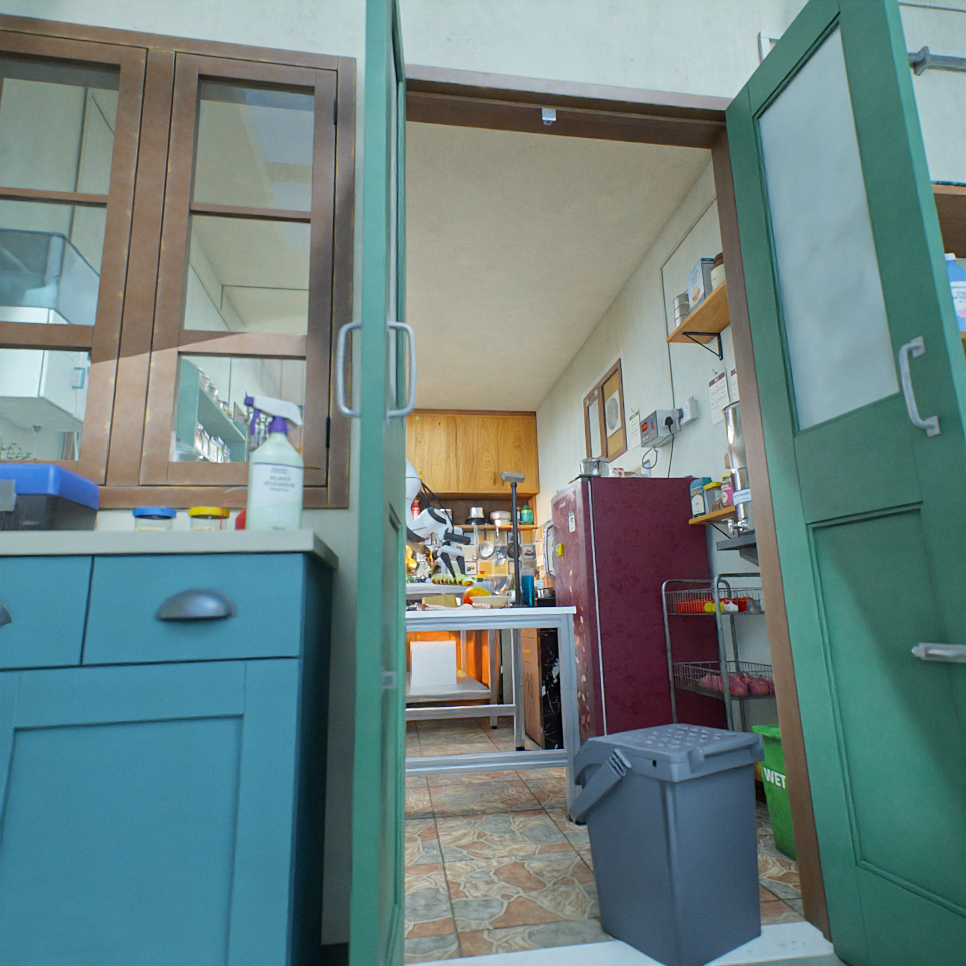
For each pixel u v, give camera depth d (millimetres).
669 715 2509
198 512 1173
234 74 1491
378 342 901
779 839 1789
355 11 1590
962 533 1019
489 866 1737
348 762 1215
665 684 2534
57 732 797
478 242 3323
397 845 1091
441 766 2065
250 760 816
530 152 2688
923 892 1082
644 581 2614
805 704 1345
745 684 2148
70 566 833
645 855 1283
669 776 1239
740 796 1368
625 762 1315
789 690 1437
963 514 1018
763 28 1787
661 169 2816
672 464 3125
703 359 2819
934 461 1068
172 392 1308
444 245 3342
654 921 1258
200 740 819
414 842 1933
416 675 4095
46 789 782
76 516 1121
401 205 1374
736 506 1976
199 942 773
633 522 2662
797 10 1821
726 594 2615
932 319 1079
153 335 1328
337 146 1492
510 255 3452
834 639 1284
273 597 863
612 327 4000
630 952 1286
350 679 1248
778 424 1445
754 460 1598
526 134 2587
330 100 1515
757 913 1343
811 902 1385
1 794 768
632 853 1311
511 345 4614
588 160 2745
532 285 3774
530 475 5998
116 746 803
